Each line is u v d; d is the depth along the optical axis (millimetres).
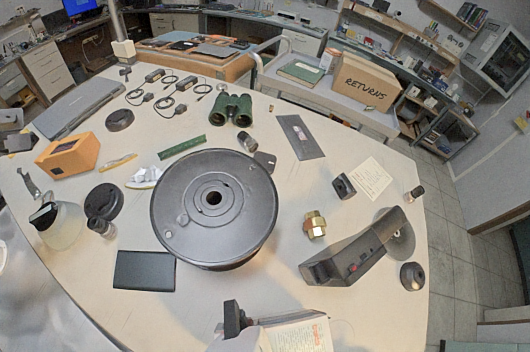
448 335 770
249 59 834
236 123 502
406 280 313
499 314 698
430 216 1378
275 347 169
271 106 558
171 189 262
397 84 573
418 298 305
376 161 536
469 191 1474
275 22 1525
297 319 205
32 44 982
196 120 510
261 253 332
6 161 299
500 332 573
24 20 838
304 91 602
